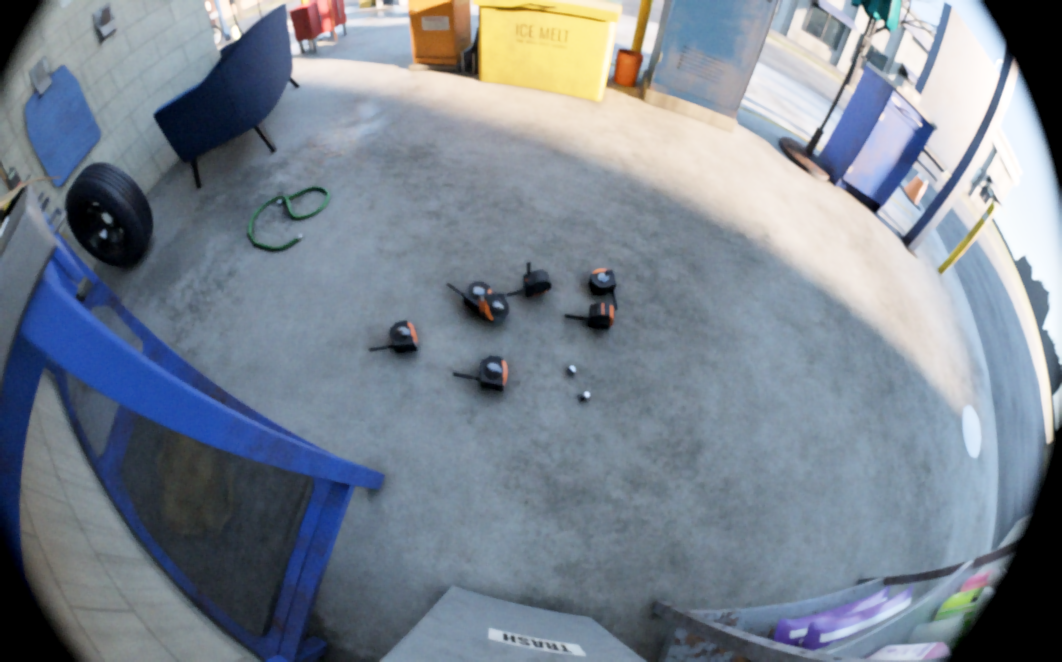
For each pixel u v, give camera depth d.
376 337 0.998
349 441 0.832
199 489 0.525
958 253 1.144
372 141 1.551
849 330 1.065
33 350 0.118
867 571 0.517
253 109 1.287
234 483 0.559
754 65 1.416
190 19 1.107
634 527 0.740
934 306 1.199
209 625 0.346
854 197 1.691
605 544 0.719
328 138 1.589
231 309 1.023
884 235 1.506
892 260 1.370
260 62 1.178
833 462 0.780
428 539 0.716
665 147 1.618
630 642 0.567
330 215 1.267
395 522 0.732
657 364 0.981
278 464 0.369
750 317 1.080
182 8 0.976
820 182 1.692
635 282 1.136
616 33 2.955
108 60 0.635
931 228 1.221
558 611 0.626
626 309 1.079
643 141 1.629
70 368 0.093
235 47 0.964
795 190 1.570
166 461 0.542
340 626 0.559
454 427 0.872
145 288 1.055
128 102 0.983
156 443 0.559
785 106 2.463
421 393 0.916
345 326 1.012
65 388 0.545
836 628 0.267
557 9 1.410
